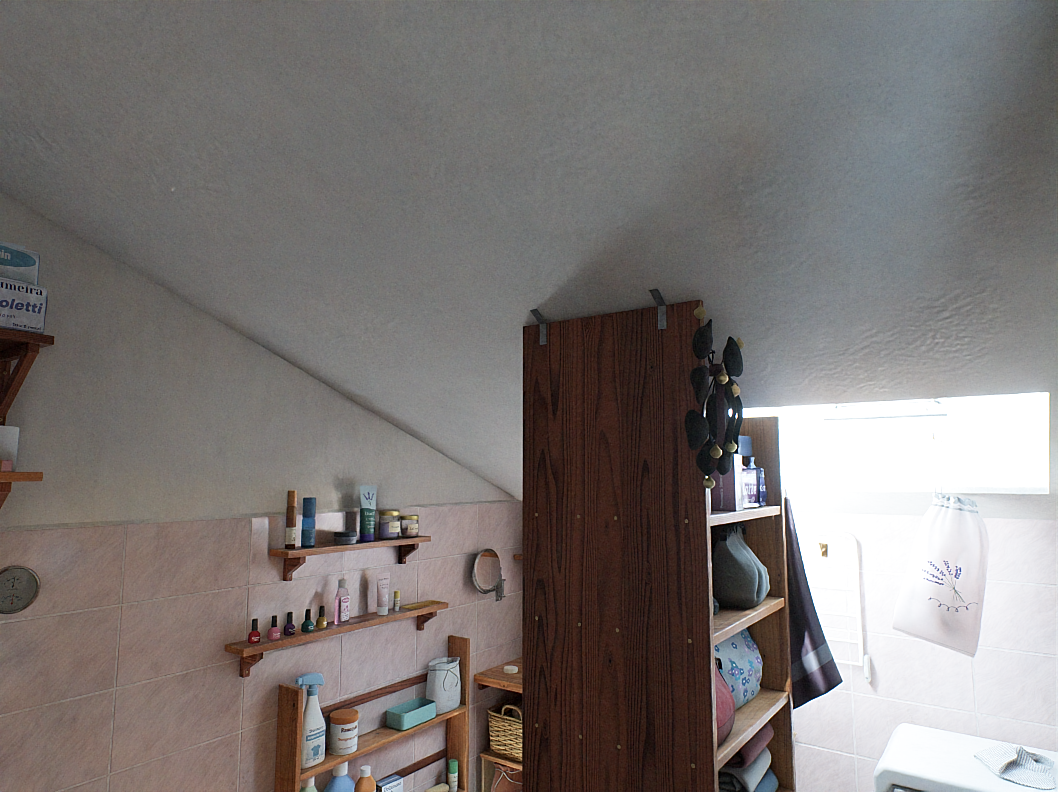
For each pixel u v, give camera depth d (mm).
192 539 1865
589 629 1430
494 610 2896
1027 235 1043
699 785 1266
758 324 1414
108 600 1684
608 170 1104
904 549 2236
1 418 1519
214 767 1871
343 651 2248
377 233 1405
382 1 909
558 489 1508
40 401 1603
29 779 1528
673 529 1344
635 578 1381
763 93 914
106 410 1718
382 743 2229
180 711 1807
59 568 1604
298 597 2123
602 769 1382
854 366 1484
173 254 1673
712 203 1123
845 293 1262
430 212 1304
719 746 1342
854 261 1178
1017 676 2034
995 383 1428
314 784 2124
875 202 1047
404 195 1273
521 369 1850
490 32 918
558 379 1537
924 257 1133
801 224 1123
